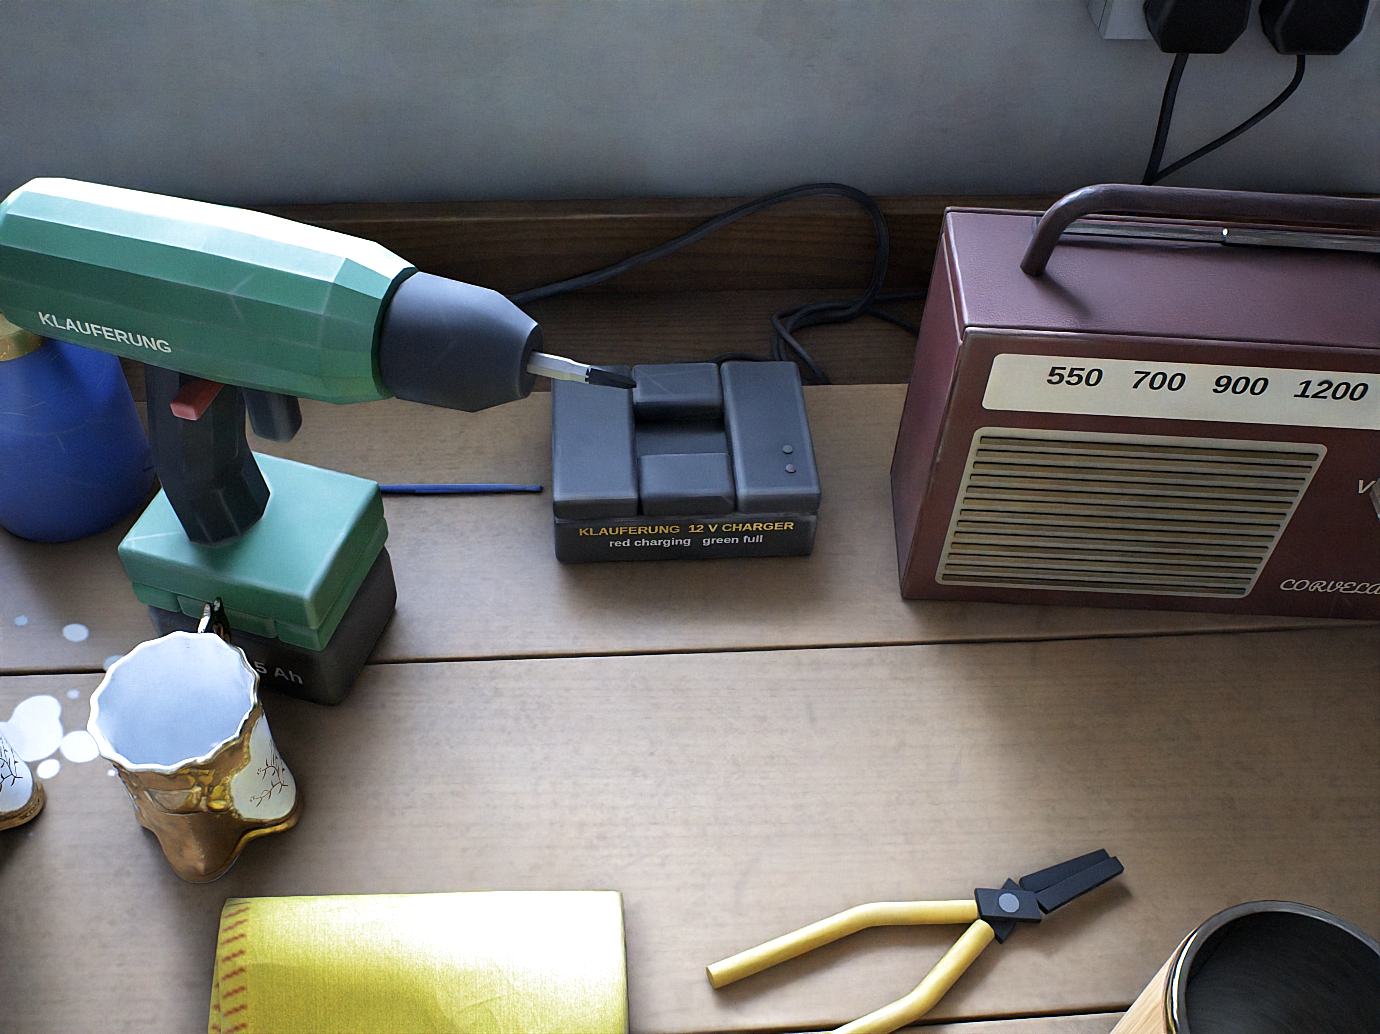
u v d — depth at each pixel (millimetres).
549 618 607
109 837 528
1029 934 513
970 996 496
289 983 463
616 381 426
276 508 540
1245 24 689
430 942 475
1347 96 790
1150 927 516
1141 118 793
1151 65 767
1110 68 767
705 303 813
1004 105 781
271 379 433
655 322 800
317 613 521
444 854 528
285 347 421
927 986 490
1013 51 755
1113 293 519
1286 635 613
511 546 634
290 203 798
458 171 790
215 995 477
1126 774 562
